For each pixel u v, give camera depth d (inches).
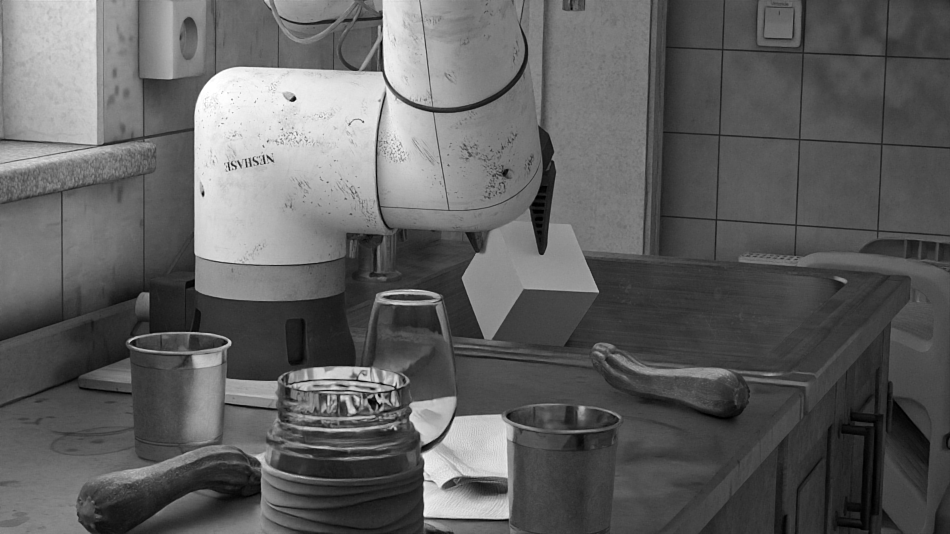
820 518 84.08
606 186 148.50
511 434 53.03
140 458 61.75
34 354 69.38
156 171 78.74
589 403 70.43
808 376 75.65
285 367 70.74
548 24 148.46
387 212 70.28
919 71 145.15
